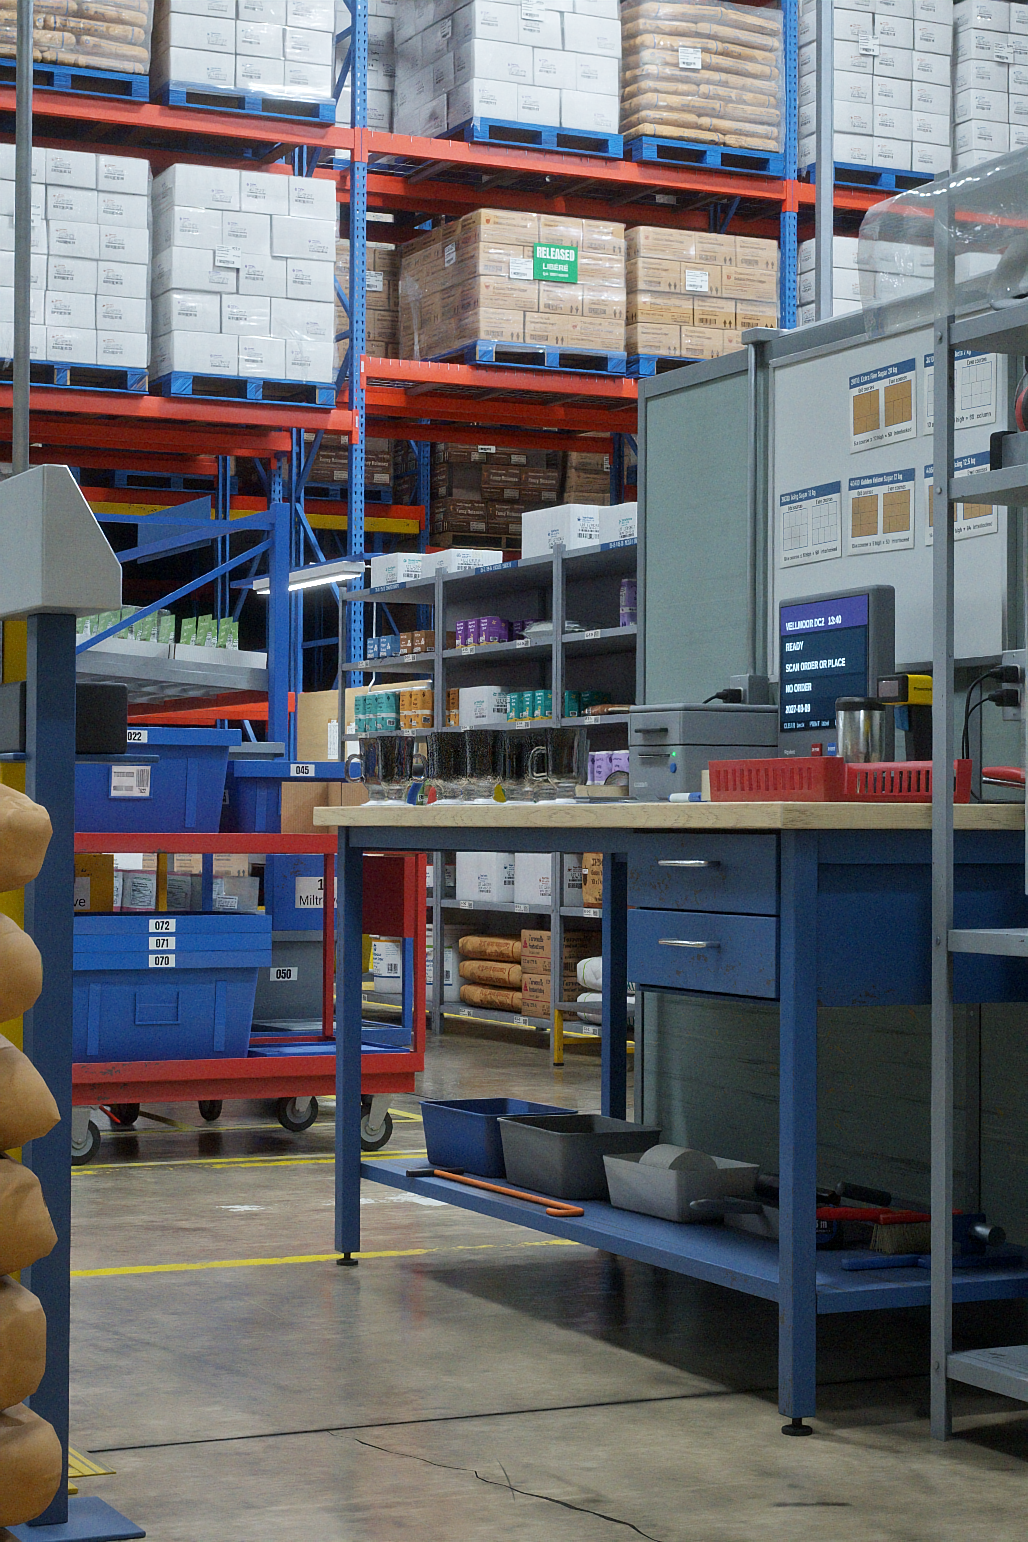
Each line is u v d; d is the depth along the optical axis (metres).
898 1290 4.090
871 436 5.098
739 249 17.833
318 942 8.788
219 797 7.571
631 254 17.637
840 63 18.204
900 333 5.021
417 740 12.673
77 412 16.070
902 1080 5.008
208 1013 7.322
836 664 4.870
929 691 4.398
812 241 18.216
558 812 4.619
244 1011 7.366
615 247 17.458
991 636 4.756
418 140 16.955
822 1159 5.245
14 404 3.698
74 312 15.946
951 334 4.014
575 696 11.058
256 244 16.432
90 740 3.541
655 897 4.388
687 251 17.673
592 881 10.638
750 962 4.123
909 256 18.371
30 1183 2.086
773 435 5.409
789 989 4.032
